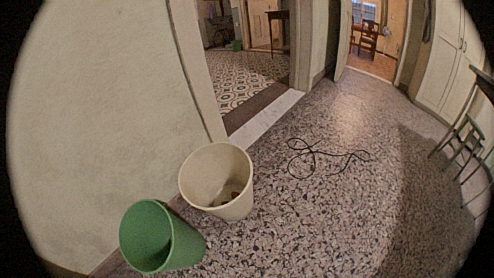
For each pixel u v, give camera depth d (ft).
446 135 0.947
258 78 4.711
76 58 0.310
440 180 1.024
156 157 1.191
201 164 1.518
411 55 2.690
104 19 0.349
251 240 1.400
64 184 0.374
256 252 1.283
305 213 1.568
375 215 1.277
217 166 1.680
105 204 0.776
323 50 3.688
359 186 1.666
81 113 0.487
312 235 1.341
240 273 1.093
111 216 0.838
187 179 1.307
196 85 1.194
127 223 0.852
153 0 0.547
